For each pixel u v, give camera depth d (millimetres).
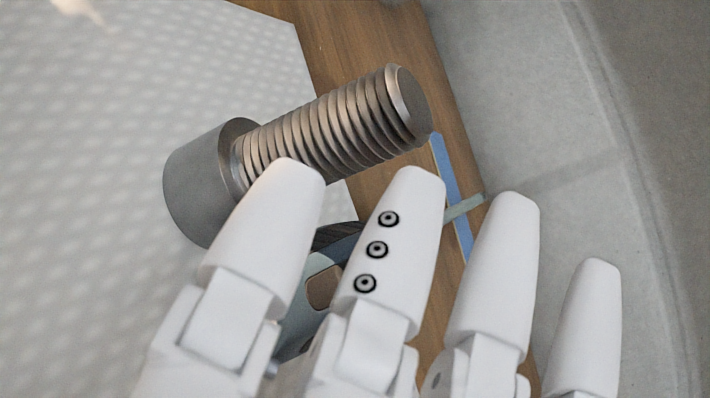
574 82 382
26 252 108
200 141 148
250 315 80
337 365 82
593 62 375
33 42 124
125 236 134
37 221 113
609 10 369
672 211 346
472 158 406
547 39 392
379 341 86
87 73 138
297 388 84
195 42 181
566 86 385
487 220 110
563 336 100
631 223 360
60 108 127
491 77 412
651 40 354
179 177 147
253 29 213
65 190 122
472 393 87
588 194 376
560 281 382
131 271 132
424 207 101
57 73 129
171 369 67
